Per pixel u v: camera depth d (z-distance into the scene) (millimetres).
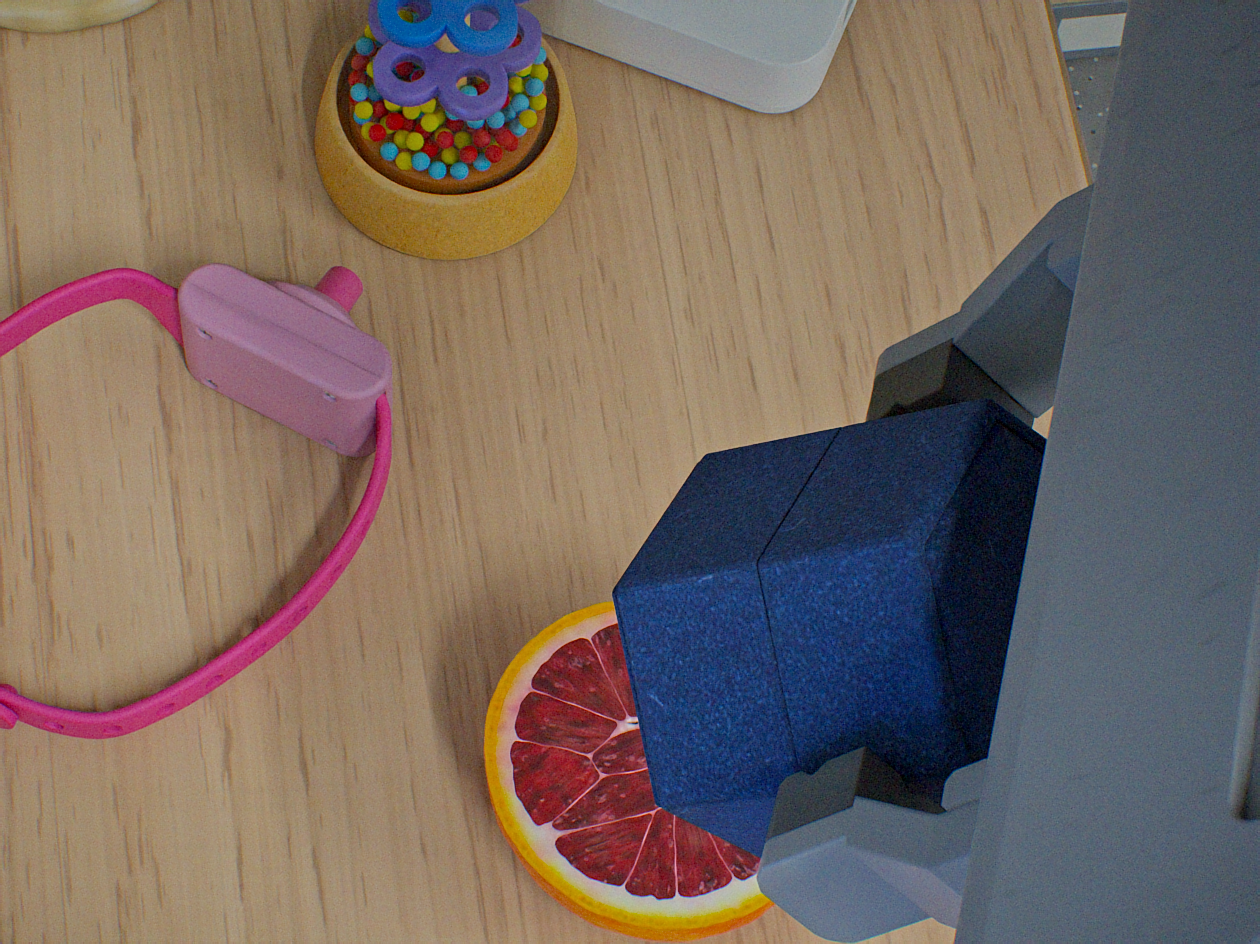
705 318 721
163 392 704
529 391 711
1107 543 387
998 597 427
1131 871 348
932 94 749
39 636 679
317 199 727
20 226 719
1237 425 383
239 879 661
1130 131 440
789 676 429
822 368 718
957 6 759
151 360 707
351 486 698
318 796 669
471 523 697
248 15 745
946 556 420
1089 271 427
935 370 459
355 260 721
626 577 445
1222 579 368
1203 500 379
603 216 730
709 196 734
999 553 429
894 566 417
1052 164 743
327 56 742
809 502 437
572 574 693
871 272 728
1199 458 385
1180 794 350
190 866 661
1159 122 436
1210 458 383
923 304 726
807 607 426
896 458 435
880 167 740
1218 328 398
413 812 669
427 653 684
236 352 681
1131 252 422
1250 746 350
